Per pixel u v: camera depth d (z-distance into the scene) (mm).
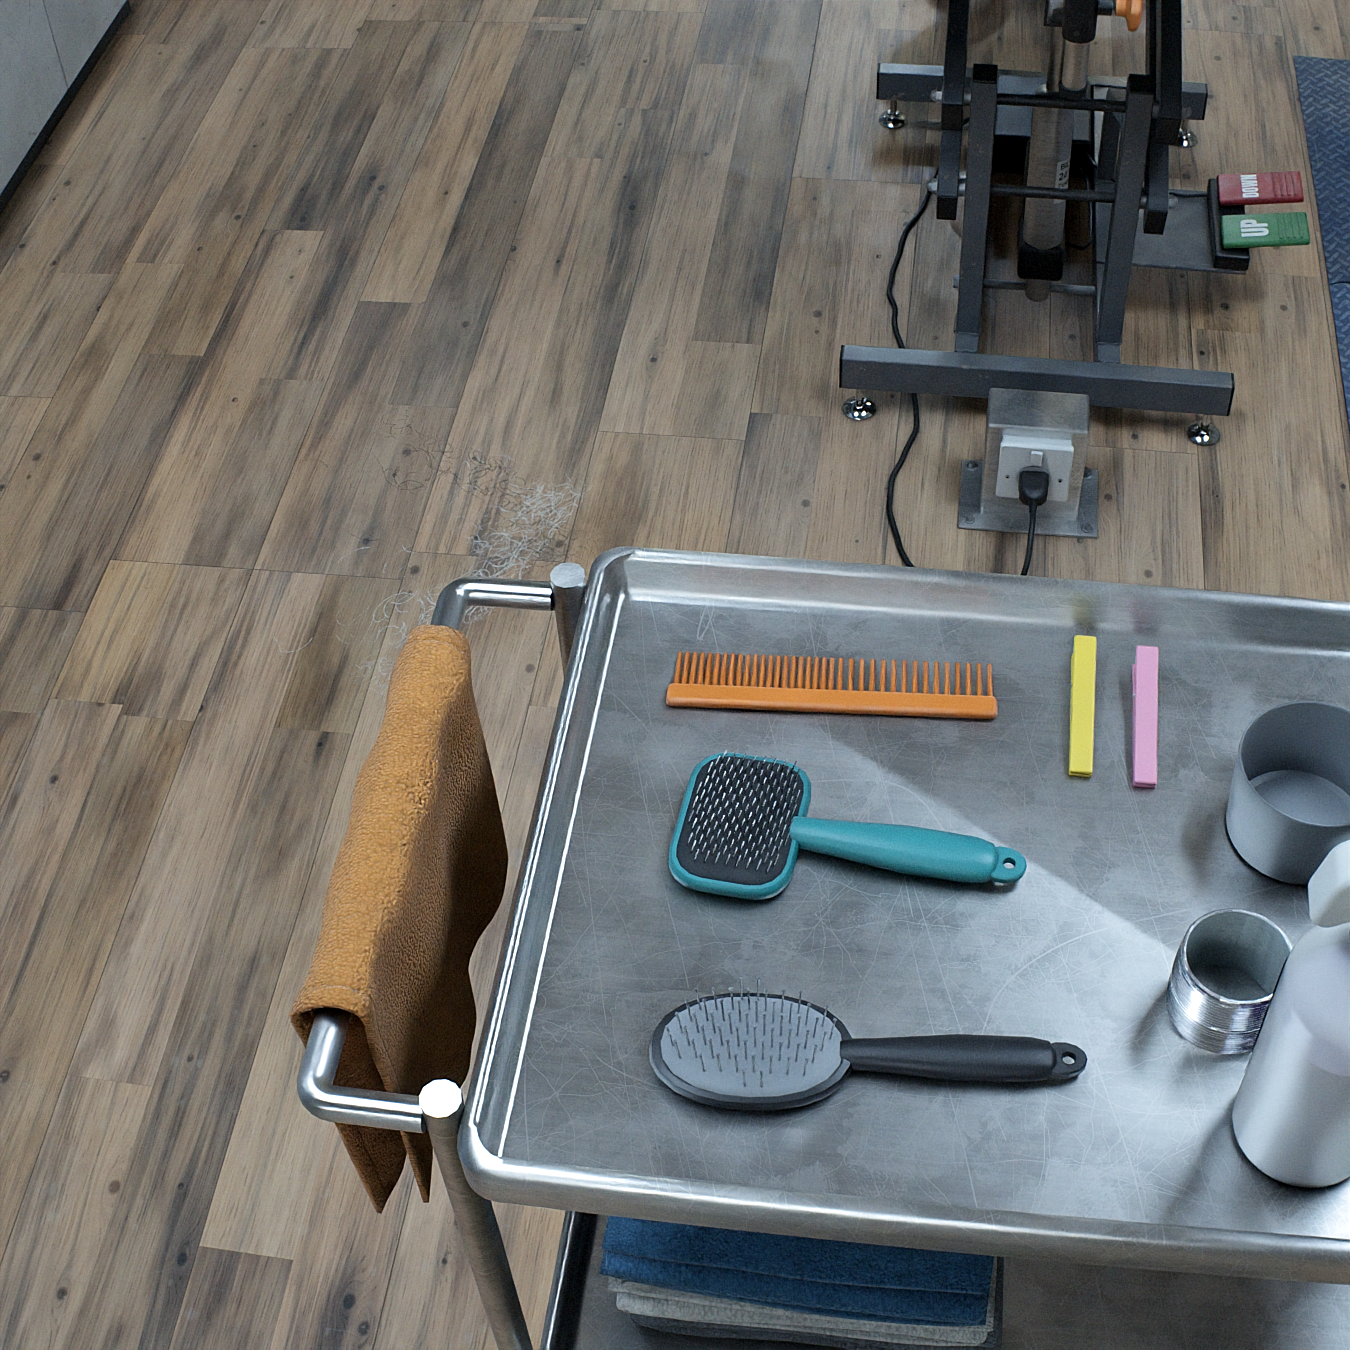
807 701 1136
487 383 2628
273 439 2580
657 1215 934
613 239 2819
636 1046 1004
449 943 1147
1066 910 1044
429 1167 1162
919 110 3000
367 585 2398
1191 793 1089
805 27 3174
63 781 2224
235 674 2316
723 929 1048
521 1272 1815
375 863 1044
